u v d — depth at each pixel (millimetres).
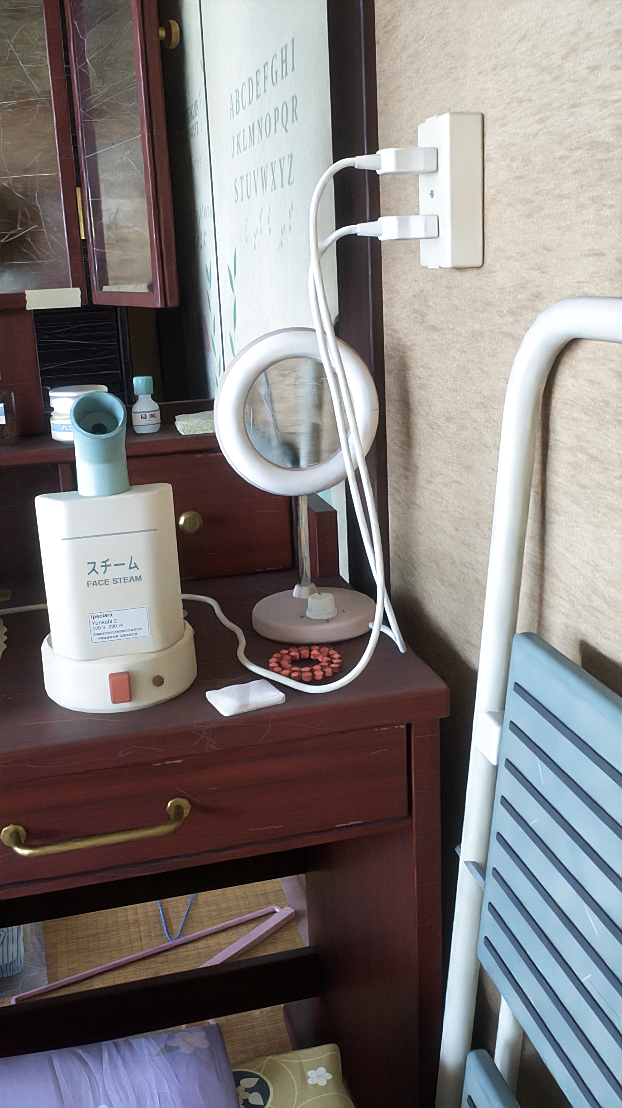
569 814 540
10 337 964
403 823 768
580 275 564
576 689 533
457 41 686
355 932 995
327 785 741
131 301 855
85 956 1398
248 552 997
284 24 1166
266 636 831
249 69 1370
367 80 850
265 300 1433
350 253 937
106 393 653
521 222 626
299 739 712
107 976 1357
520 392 603
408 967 825
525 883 589
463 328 733
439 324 777
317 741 730
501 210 651
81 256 942
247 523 989
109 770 696
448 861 895
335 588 900
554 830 556
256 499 985
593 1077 516
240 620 882
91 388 940
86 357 2080
